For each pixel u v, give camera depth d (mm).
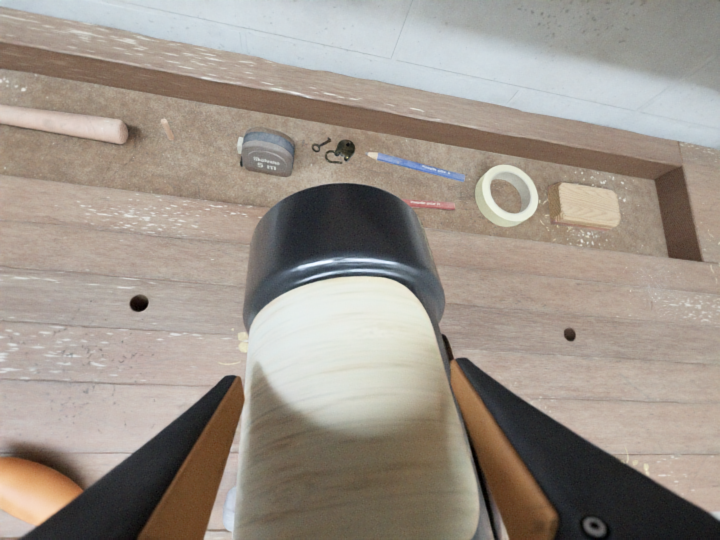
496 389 85
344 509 79
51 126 473
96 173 508
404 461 85
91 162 510
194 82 528
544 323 534
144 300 459
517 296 535
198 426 79
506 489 69
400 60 566
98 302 420
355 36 529
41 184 439
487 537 90
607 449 506
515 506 65
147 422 401
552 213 642
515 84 602
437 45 537
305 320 111
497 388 86
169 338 426
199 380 422
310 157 582
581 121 649
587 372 529
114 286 428
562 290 554
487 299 524
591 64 558
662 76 574
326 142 589
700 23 487
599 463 60
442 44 535
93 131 480
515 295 535
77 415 390
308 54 563
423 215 598
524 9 479
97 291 423
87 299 419
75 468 378
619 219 645
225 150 555
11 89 512
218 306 446
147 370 414
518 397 82
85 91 533
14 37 476
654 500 53
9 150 492
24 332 398
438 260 523
